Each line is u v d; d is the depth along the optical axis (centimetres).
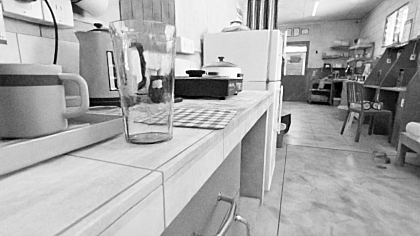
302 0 519.0
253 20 272.6
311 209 147.3
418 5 358.3
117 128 31.8
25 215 14.5
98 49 58.7
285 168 212.9
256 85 151.6
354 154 252.2
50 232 12.9
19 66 25.5
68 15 63.3
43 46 60.7
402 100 264.1
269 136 154.9
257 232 125.3
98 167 22.1
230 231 56.2
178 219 27.7
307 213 143.0
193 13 147.8
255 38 146.1
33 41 58.3
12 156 19.6
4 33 48.5
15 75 25.5
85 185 18.5
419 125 192.5
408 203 154.7
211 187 39.1
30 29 58.4
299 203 154.2
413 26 367.2
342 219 137.1
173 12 123.1
